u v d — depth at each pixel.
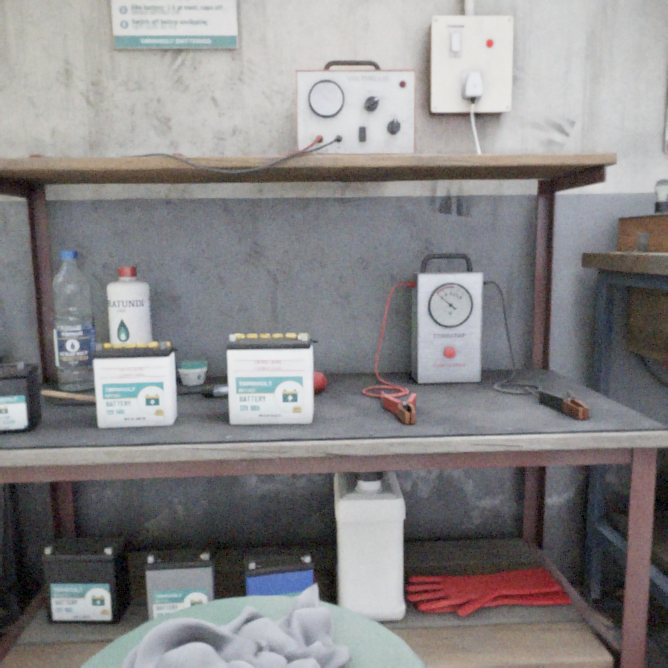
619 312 1.492
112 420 1.024
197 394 1.255
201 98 1.378
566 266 1.470
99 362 1.009
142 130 1.382
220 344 1.457
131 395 1.021
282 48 1.372
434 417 1.063
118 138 1.382
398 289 1.459
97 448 0.943
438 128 1.412
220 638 0.475
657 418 1.534
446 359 1.308
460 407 1.125
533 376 1.376
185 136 1.388
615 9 1.393
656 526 1.416
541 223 1.407
